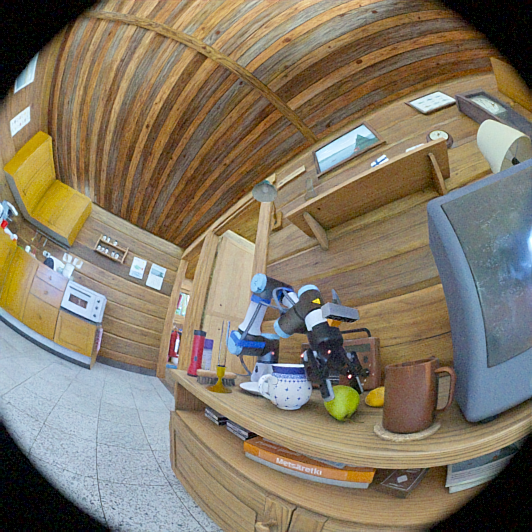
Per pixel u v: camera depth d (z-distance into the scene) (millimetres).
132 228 2390
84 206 1565
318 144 1268
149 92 818
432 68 372
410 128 643
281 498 116
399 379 150
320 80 818
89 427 302
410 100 645
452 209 150
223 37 513
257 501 116
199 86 869
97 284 1771
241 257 2313
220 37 509
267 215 1321
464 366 102
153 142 1281
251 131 1276
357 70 673
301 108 1058
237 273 2188
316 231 782
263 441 292
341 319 342
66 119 616
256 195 1032
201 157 1498
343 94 890
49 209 1091
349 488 114
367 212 723
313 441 148
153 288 2437
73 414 297
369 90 794
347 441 134
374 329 529
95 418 410
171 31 357
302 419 232
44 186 930
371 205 682
